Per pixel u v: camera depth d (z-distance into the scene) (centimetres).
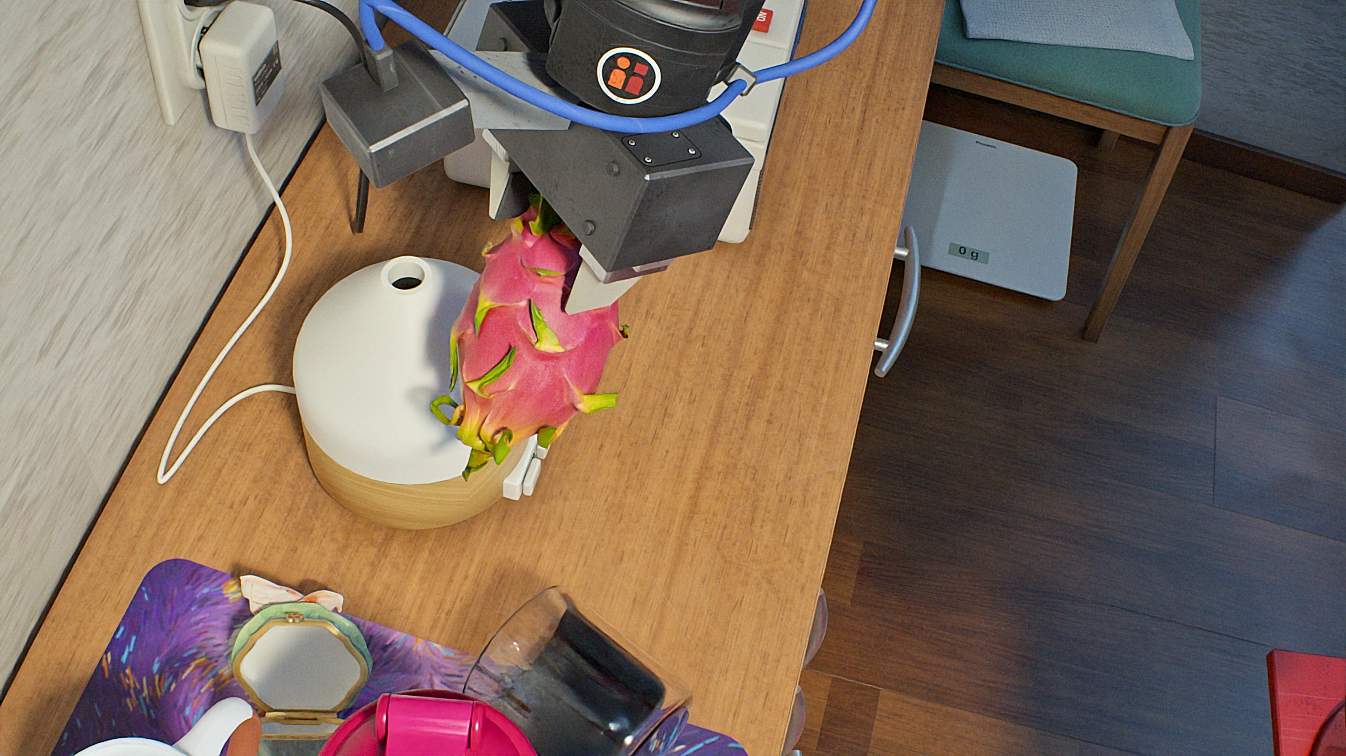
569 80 51.9
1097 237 213.8
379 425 73.3
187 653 75.1
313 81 99.5
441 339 72.9
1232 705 168.7
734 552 82.0
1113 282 191.7
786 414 88.0
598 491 83.6
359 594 78.4
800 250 96.1
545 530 81.8
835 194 99.5
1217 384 198.8
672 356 89.9
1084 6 172.1
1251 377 200.2
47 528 76.8
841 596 174.0
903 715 165.2
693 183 56.2
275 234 93.2
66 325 73.5
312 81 99.4
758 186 90.9
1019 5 171.3
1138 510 184.9
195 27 75.6
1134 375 198.4
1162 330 203.9
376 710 53.4
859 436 188.3
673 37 49.7
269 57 78.5
